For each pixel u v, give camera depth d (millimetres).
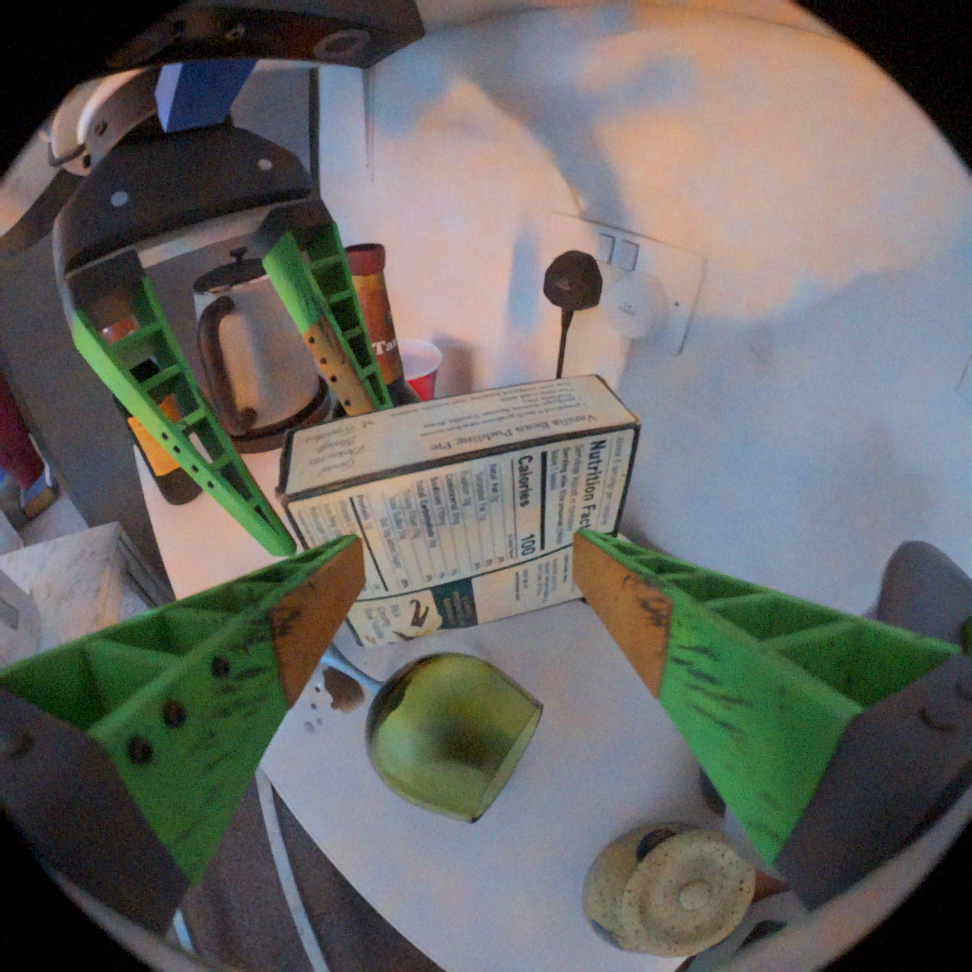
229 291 371
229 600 63
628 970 149
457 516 127
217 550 389
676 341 303
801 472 278
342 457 119
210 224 102
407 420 129
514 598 162
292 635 61
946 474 176
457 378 549
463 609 157
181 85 54
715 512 361
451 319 498
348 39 70
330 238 137
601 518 148
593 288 317
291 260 125
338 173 499
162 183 78
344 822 232
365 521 118
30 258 251
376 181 455
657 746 284
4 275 226
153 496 432
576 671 331
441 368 563
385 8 64
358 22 63
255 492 110
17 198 71
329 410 562
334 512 114
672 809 245
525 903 197
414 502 119
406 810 245
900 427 198
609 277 315
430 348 464
